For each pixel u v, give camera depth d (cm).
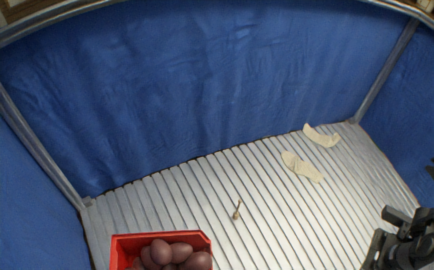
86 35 34.8
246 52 53.7
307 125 94.1
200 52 49.6
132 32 38.5
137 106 58.6
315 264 78.5
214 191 86.6
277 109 80.6
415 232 37.8
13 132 44.2
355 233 82.3
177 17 38.9
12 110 38.7
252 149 91.5
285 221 82.6
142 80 51.4
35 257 40.8
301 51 56.9
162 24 39.1
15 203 39.3
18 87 37.2
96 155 67.7
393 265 43.7
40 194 53.2
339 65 65.2
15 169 42.3
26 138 47.5
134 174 83.5
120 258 66.3
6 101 36.1
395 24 48.9
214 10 39.3
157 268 68.3
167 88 56.4
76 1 25.7
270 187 86.4
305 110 85.3
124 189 86.4
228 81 61.5
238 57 54.2
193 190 85.2
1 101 35.9
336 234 81.9
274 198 85.2
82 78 44.0
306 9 42.9
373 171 91.5
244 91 67.6
